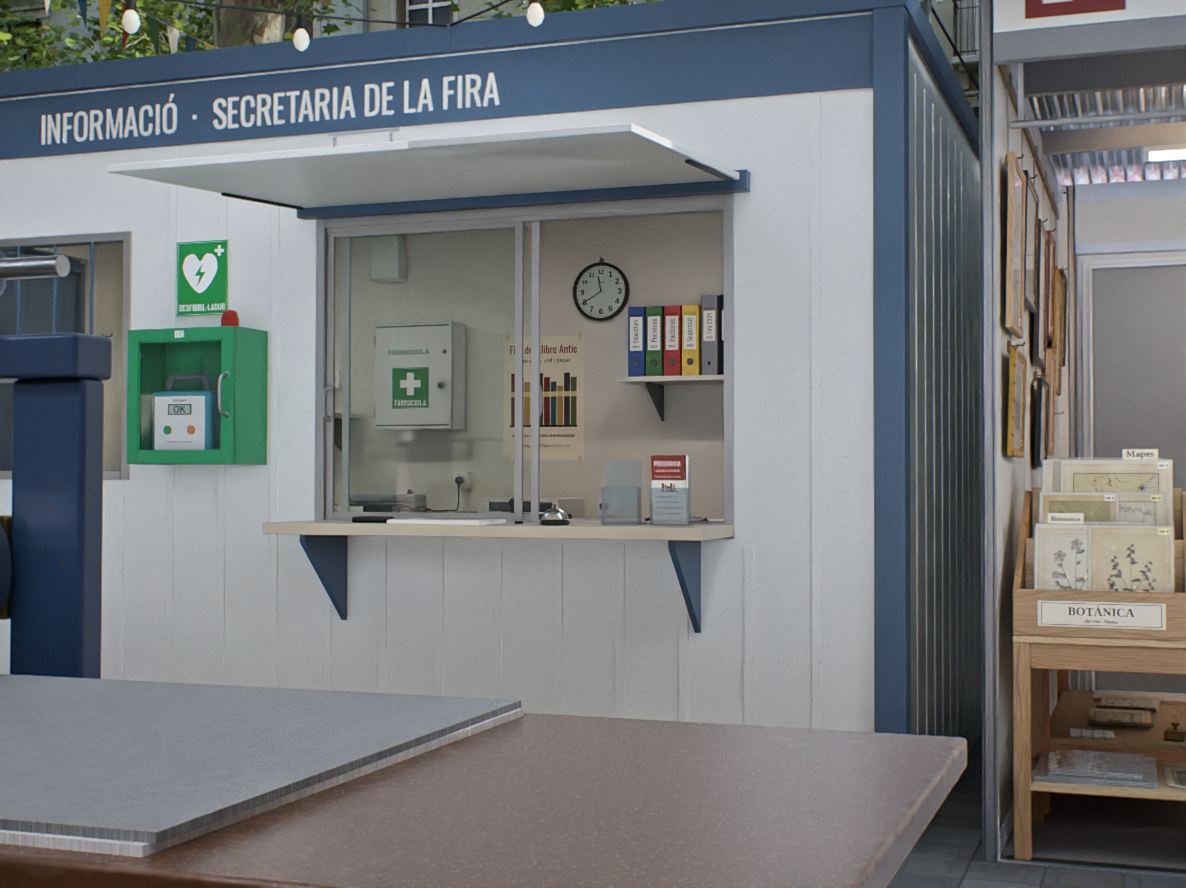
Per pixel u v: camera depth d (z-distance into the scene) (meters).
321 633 5.040
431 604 4.910
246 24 10.619
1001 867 4.237
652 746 0.575
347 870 0.392
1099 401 7.082
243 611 5.141
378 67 5.006
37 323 7.197
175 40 9.364
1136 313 7.037
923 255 4.939
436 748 0.570
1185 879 4.112
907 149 4.472
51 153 5.433
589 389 7.464
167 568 5.240
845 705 4.459
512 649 4.813
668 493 4.511
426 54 4.940
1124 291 7.056
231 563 5.161
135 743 0.544
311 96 5.087
